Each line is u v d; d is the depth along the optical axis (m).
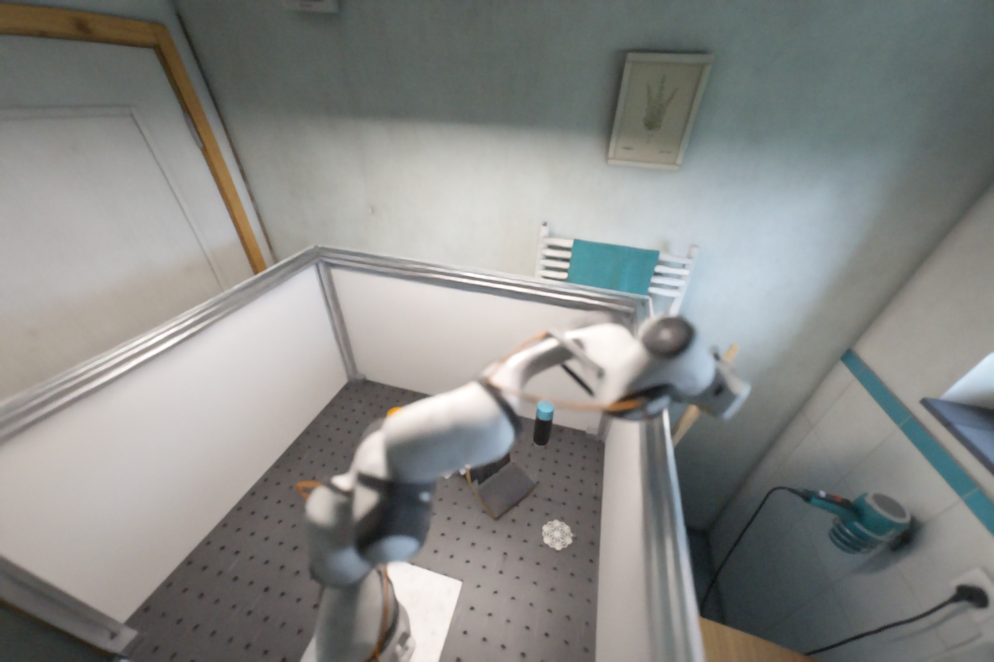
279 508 1.152
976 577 0.764
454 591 0.977
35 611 0.733
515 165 1.142
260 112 1.266
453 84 1.060
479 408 0.484
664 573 0.469
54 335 1.019
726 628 0.924
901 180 0.922
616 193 1.110
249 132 1.320
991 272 0.850
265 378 1.179
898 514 0.874
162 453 0.920
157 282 1.216
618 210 1.136
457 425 0.471
